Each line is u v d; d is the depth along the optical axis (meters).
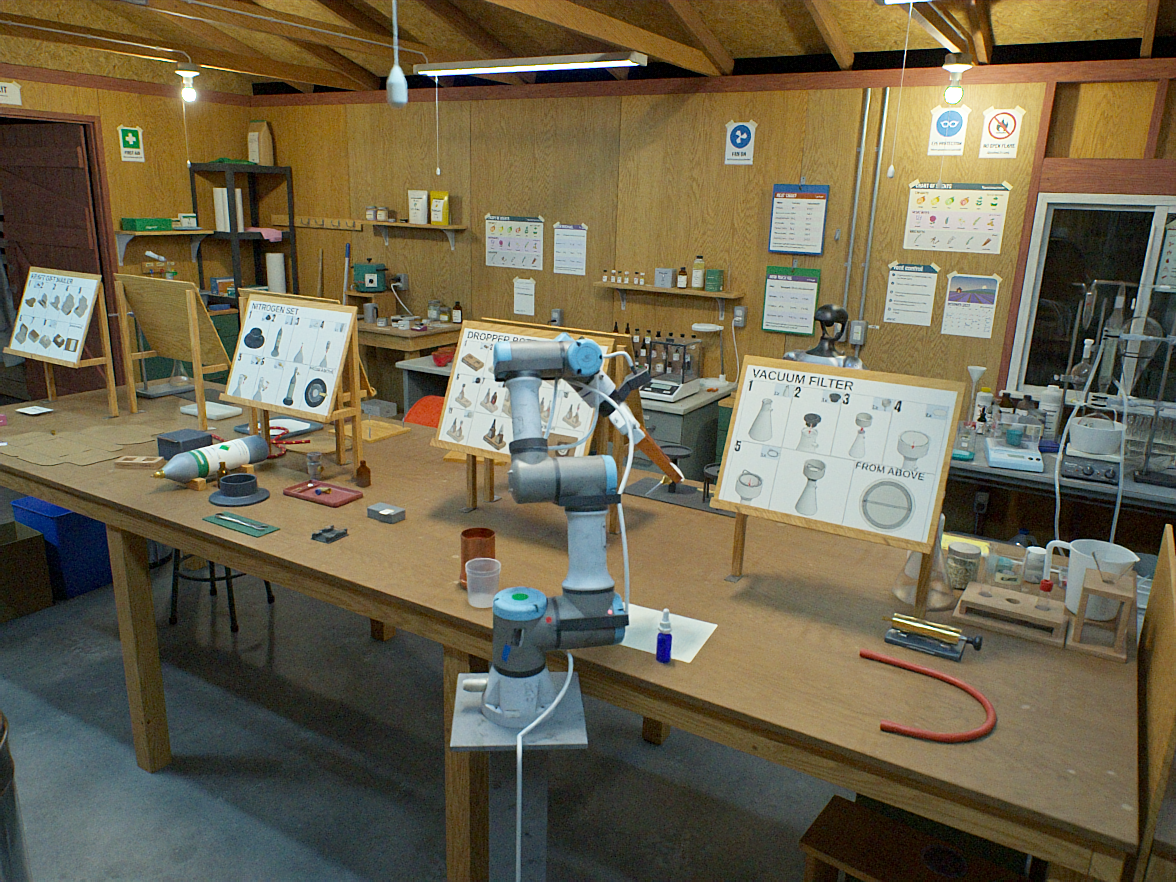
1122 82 3.638
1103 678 1.613
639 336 4.972
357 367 2.487
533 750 1.481
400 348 5.166
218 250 6.134
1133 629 1.806
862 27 3.902
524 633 1.425
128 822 2.421
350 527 2.212
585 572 1.462
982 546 2.222
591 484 1.452
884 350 4.291
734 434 1.854
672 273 4.700
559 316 5.164
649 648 1.666
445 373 4.793
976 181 3.921
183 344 3.136
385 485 2.533
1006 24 3.664
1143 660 1.806
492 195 5.275
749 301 4.591
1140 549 3.988
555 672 1.621
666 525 2.295
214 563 4.087
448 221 5.408
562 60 3.901
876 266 4.223
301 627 3.521
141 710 2.563
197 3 3.275
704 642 1.695
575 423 2.041
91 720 2.871
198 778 2.609
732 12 3.974
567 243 5.079
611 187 4.856
